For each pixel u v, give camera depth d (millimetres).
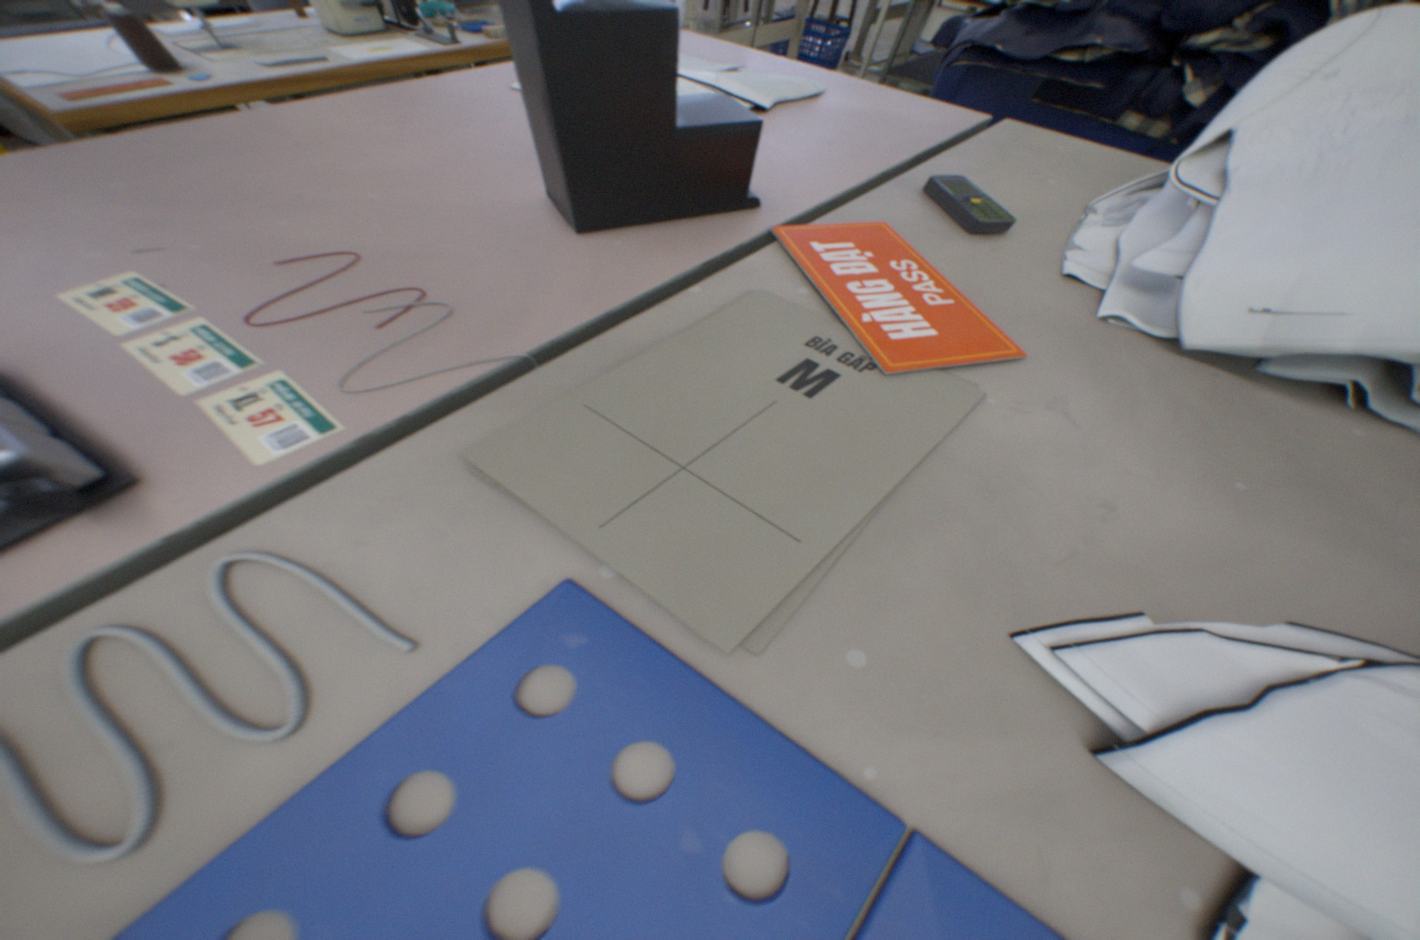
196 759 224
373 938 190
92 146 549
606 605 278
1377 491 377
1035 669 277
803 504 325
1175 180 528
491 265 469
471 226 508
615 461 335
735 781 230
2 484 259
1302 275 375
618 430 352
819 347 424
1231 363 462
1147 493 359
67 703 234
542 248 493
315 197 519
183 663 247
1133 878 223
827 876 212
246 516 317
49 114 839
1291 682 258
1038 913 213
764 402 379
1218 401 427
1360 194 386
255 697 241
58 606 269
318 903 195
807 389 391
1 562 271
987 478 357
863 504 329
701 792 226
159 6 1574
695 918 200
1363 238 361
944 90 1748
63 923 190
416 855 206
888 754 246
